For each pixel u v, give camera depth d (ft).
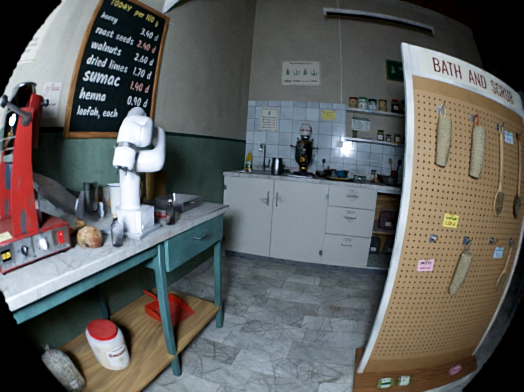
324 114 9.960
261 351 4.760
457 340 2.971
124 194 2.971
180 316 4.800
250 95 10.676
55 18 1.895
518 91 8.918
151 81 5.039
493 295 2.710
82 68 3.158
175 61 5.752
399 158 9.372
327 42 9.509
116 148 2.629
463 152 2.771
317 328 5.611
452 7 6.033
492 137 2.558
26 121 1.424
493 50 7.057
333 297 7.080
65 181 3.353
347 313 6.211
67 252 2.144
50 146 2.935
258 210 9.114
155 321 4.473
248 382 3.813
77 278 1.863
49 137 2.880
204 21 6.525
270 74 10.337
